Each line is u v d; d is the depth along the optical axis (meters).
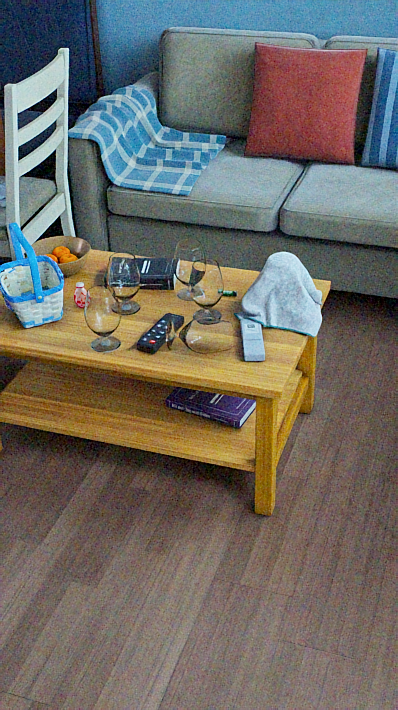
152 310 2.343
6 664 1.917
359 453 2.479
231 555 2.167
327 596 2.052
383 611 2.011
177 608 2.034
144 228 3.136
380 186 2.982
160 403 2.443
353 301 3.191
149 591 2.078
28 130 2.585
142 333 2.247
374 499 2.321
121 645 1.951
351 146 3.111
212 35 3.260
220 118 3.342
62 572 2.135
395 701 1.816
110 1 3.582
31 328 2.281
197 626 1.989
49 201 3.051
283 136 3.127
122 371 2.142
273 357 2.139
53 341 2.226
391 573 2.106
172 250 3.147
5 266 2.327
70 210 3.066
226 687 1.854
